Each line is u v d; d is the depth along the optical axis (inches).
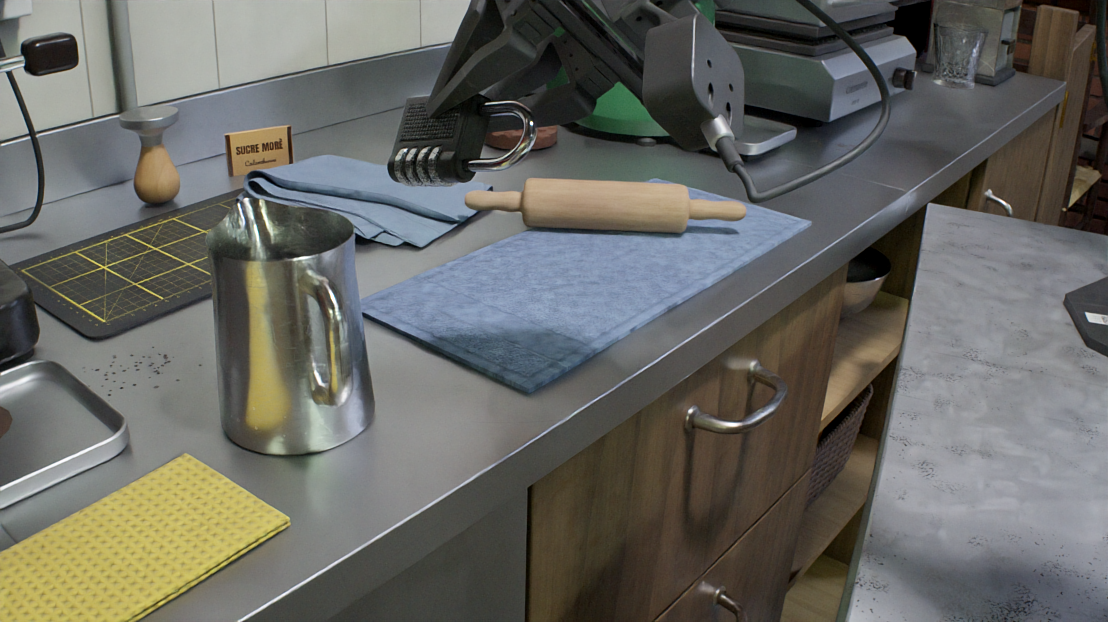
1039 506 20.56
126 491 18.85
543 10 17.93
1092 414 24.16
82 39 34.19
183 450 20.59
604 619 28.15
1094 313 29.14
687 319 27.03
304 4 41.71
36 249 30.73
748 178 15.15
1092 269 33.42
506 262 29.97
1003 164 52.70
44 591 15.87
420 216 33.04
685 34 15.81
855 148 15.58
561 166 39.51
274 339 19.54
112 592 16.06
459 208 33.84
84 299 27.08
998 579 18.37
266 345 19.58
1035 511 20.39
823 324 35.29
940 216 38.07
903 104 51.91
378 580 18.60
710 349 27.19
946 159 42.37
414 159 20.35
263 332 19.48
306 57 42.70
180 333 25.58
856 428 53.94
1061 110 63.56
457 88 19.24
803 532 50.42
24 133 33.48
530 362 24.31
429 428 21.76
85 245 30.81
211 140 39.87
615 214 31.66
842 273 35.35
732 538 34.53
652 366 24.76
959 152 43.55
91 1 33.99
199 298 27.40
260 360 19.72
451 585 21.36
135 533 17.59
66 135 34.63
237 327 19.62
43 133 33.90
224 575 17.01
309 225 21.82
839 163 15.39
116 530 17.61
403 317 26.44
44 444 20.28
